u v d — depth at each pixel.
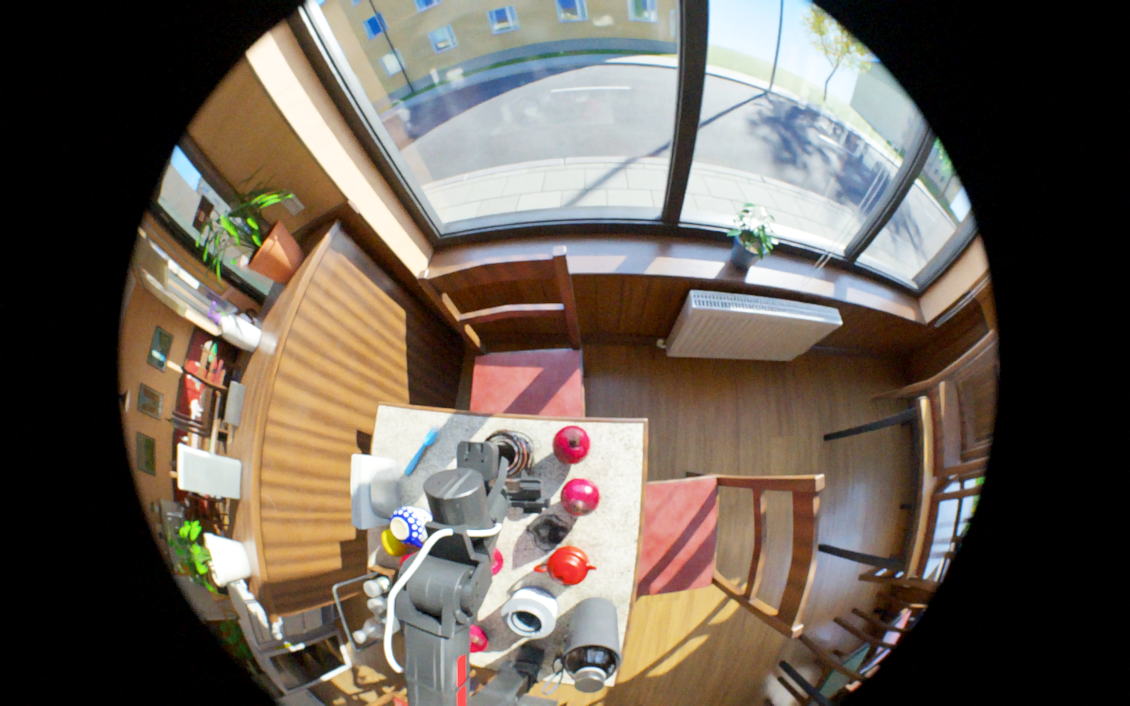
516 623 0.362
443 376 1.290
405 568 0.172
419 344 1.089
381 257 0.813
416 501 0.541
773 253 0.781
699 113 0.415
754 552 0.468
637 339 1.292
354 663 0.765
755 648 0.635
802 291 0.714
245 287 0.895
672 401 1.249
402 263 0.865
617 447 0.527
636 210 0.852
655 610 0.896
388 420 0.623
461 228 0.941
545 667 0.356
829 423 1.026
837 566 0.686
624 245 0.869
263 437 0.373
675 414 1.226
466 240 0.968
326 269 0.574
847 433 0.811
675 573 0.617
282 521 0.374
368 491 0.461
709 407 1.207
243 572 0.195
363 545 0.655
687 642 0.777
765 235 0.582
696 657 0.717
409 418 0.615
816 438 1.023
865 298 0.647
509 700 0.171
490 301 1.099
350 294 0.687
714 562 0.622
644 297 0.979
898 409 0.870
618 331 1.267
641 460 0.510
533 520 0.498
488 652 0.382
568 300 0.701
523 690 0.226
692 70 0.306
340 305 0.651
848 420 0.993
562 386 0.877
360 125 0.428
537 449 0.507
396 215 0.751
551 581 0.446
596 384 1.336
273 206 0.459
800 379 1.151
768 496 0.993
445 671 0.111
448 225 1.044
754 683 0.481
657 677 0.702
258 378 0.405
